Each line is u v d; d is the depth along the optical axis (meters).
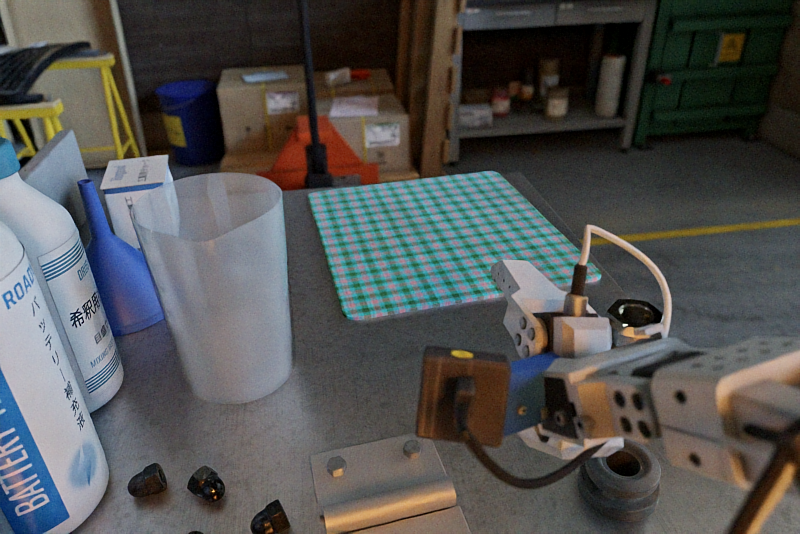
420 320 0.551
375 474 0.398
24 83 1.975
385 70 3.296
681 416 0.194
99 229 0.537
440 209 0.740
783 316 1.972
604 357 0.255
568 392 0.243
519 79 3.556
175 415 0.454
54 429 0.338
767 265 2.244
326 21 3.226
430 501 0.369
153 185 0.646
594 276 0.603
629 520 0.368
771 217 2.575
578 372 0.242
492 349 0.514
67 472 0.352
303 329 0.543
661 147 3.315
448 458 0.414
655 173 3.006
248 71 3.168
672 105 3.232
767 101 3.304
